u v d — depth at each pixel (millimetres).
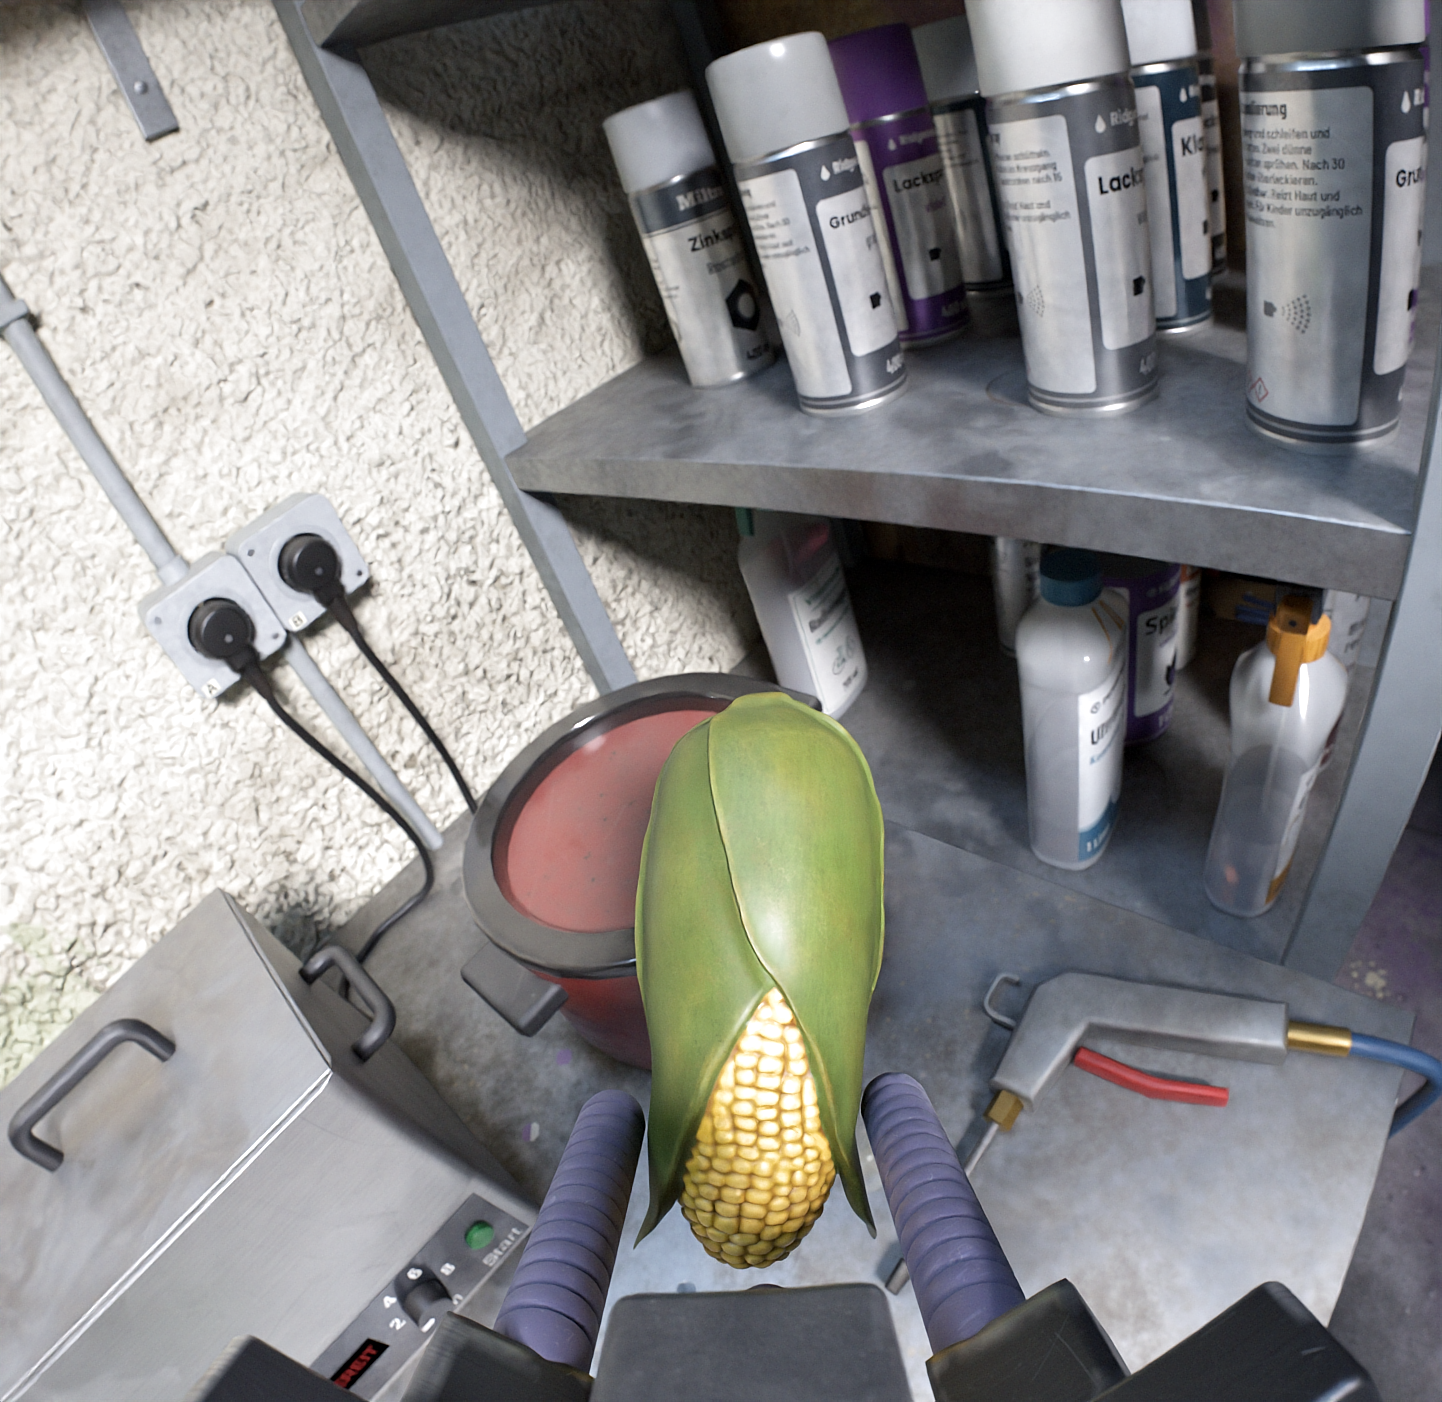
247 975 306
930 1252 114
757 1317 72
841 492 383
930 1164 138
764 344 531
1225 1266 258
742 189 365
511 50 518
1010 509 323
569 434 563
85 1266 210
